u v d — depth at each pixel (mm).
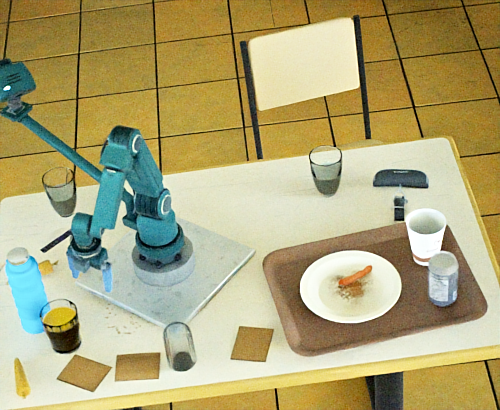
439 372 3709
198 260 3059
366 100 3760
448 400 3632
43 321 2887
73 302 3036
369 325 2855
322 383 3740
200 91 4836
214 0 5279
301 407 3686
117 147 2707
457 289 2848
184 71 4943
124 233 3186
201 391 2797
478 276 2922
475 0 5043
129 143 2697
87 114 4826
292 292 2960
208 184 3277
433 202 3119
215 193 3248
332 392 3711
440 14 5003
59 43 5200
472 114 4531
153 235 2936
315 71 3678
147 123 4737
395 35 4937
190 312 2940
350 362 2790
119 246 3131
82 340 2943
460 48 4824
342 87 3723
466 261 2930
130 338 2928
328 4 5150
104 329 2959
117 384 2834
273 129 4614
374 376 3689
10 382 2879
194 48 5046
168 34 5142
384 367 2778
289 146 4534
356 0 5146
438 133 4480
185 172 3323
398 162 3242
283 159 3309
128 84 4930
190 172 3320
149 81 4926
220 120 4692
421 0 5089
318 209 3155
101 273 3071
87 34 5220
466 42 4847
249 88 3668
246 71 3638
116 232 3192
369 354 2799
